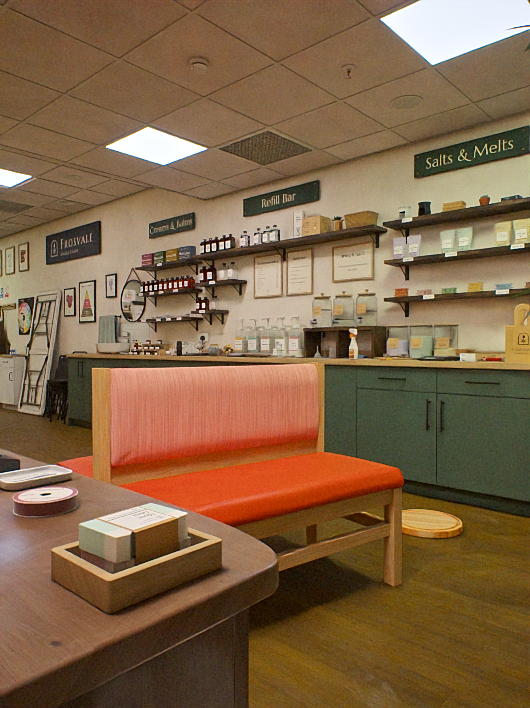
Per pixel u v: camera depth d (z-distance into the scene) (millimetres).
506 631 1869
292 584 2237
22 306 8569
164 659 441
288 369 2464
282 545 2676
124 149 4190
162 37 2674
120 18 2520
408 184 4087
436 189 3937
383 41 2709
